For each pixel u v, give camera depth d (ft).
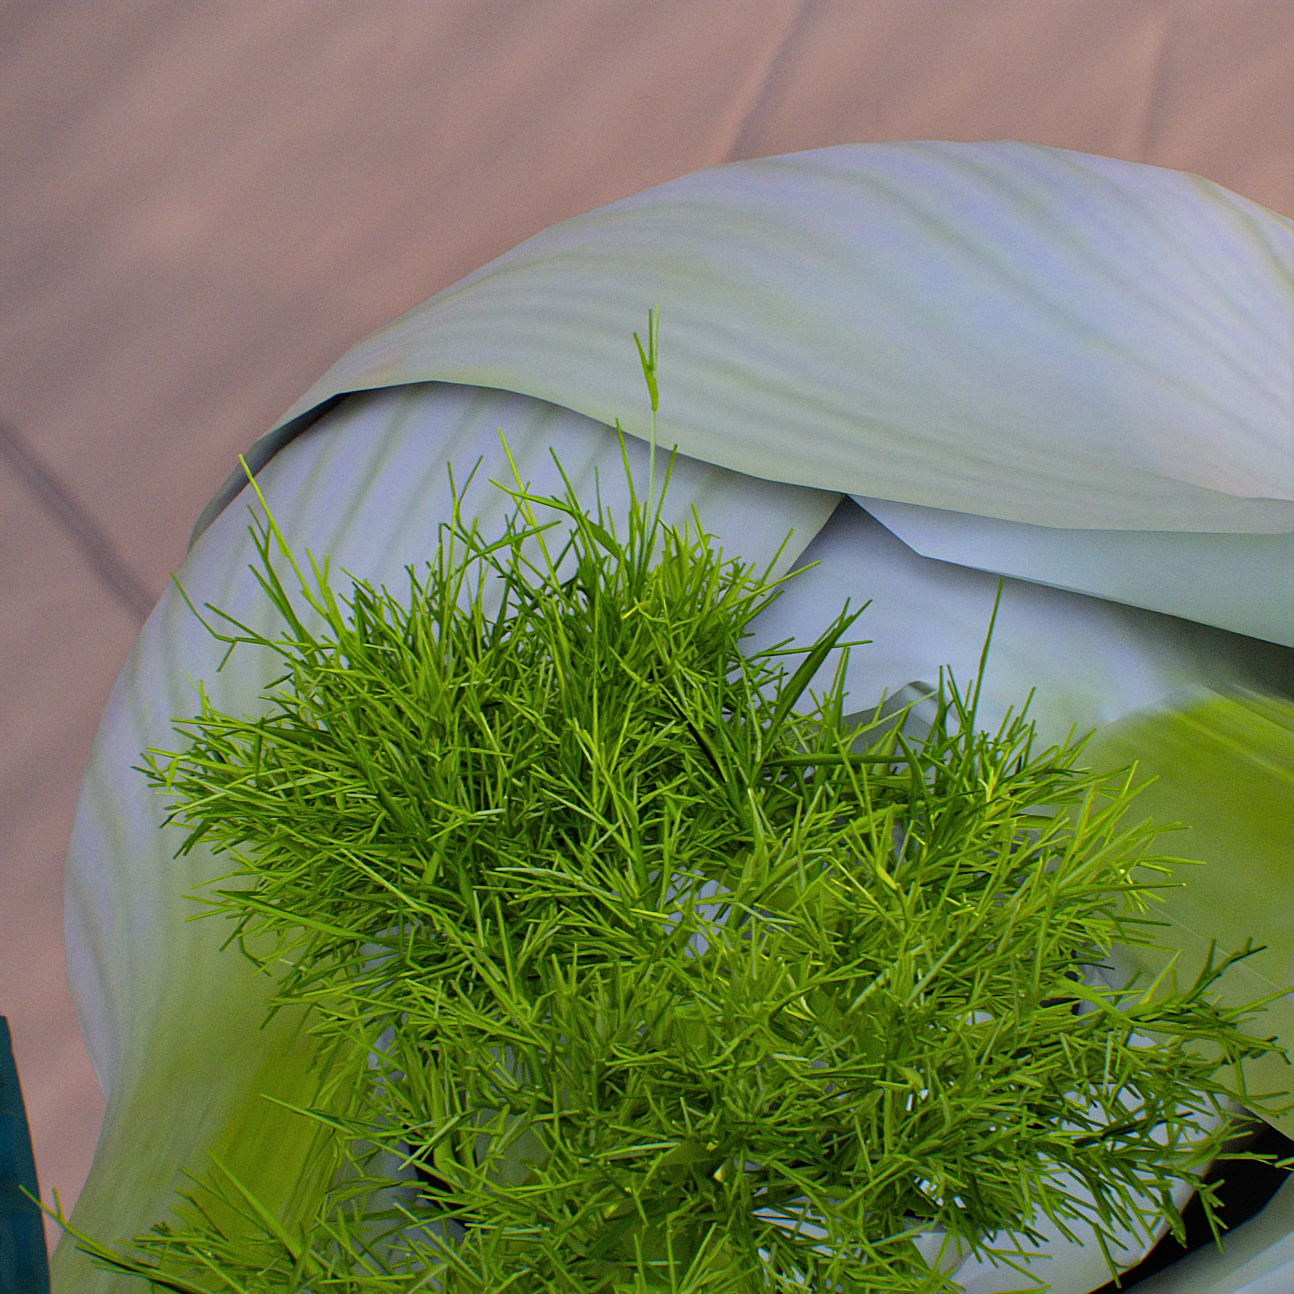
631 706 0.450
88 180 0.772
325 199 0.775
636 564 0.546
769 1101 0.378
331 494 0.606
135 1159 0.524
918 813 0.483
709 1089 0.375
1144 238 0.580
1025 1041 0.391
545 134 0.773
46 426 0.787
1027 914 0.424
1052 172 0.608
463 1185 0.413
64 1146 0.835
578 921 0.444
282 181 0.774
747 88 0.772
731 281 0.581
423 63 0.768
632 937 0.442
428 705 0.465
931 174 0.606
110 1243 0.495
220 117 0.770
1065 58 0.773
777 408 0.553
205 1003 0.563
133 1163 0.523
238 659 0.593
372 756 0.465
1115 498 0.512
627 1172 0.402
